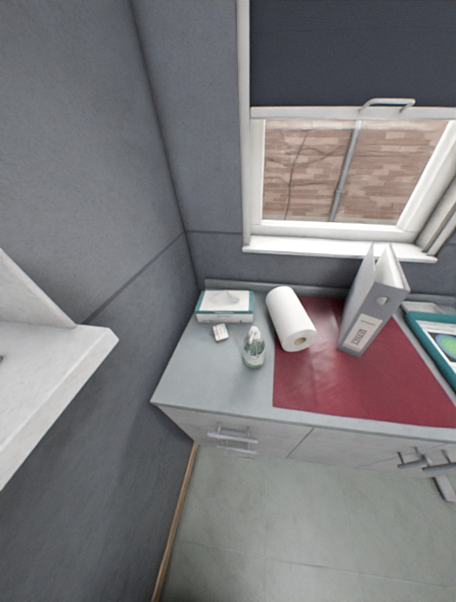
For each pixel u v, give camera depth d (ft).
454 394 1.629
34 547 0.875
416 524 2.581
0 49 0.665
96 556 1.252
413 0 1.165
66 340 0.442
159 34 1.325
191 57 1.386
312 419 1.480
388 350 1.992
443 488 2.784
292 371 1.800
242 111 1.595
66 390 0.375
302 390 1.658
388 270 1.650
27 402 0.330
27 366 0.386
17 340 0.439
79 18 0.928
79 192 1.020
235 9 1.242
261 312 2.455
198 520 2.613
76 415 1.081
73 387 0.389
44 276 0.882
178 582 2.203
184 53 1.376
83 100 0.995
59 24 0.844
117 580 1.465
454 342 2.064
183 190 2.041
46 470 0.927
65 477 1.026
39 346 0.427
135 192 1.452
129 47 1.268
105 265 1.226
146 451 1.814
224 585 2.194
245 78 1.461
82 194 1.038
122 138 1.284
